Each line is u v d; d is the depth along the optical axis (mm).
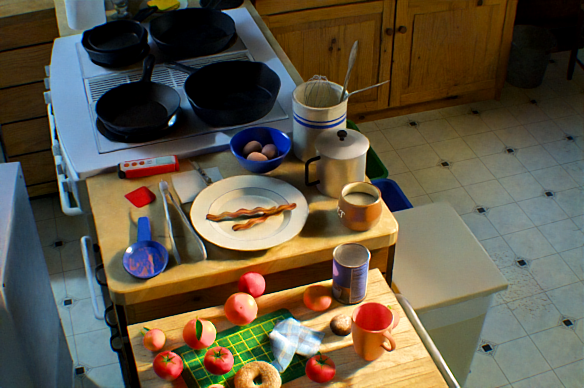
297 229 1804
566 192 3421
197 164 2024
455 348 2282
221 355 1561
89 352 2708
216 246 1792
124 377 2474
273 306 1733
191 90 2185
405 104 3788
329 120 1953
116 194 1934
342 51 3502
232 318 1655
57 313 2467
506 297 2929
